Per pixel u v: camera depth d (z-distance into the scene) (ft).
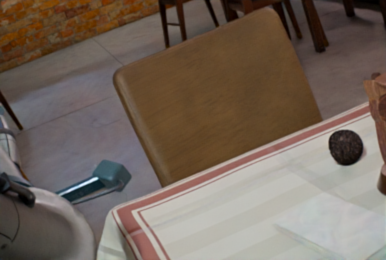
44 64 21.304
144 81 5.015
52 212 1.565
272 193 3.165
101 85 16.504
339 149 3.121
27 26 22.389
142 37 20.296
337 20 15.392
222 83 5.227
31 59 22.689
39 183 11.614
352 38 13.758
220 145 5.159
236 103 5.241
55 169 12.016
